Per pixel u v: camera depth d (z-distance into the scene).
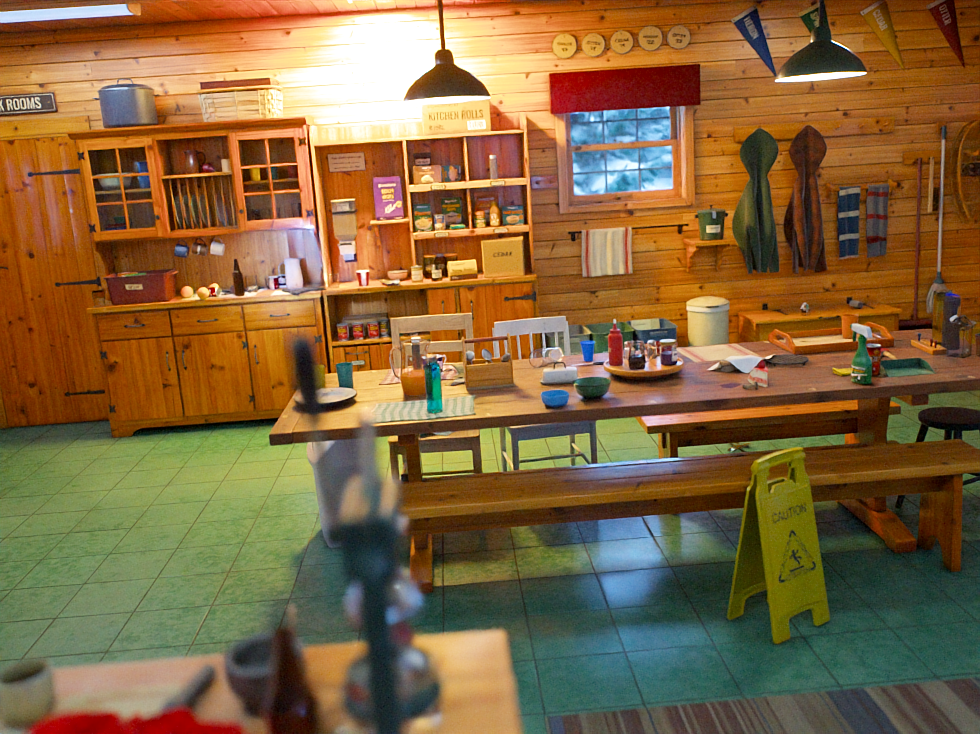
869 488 3.648
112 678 1.529
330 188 6.501
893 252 6.843
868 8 6.448
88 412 6.747
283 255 6.584
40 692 1.395
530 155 6.544
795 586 3.218
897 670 2.983
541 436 4.397
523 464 5.213
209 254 6.554
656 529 4.209
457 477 3.968
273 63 6.316
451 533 4.317
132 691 1.484
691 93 6.427
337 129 6.418
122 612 3.742
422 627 3.464
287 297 6.132
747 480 3.485
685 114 6.522
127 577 4.069
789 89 6.544
